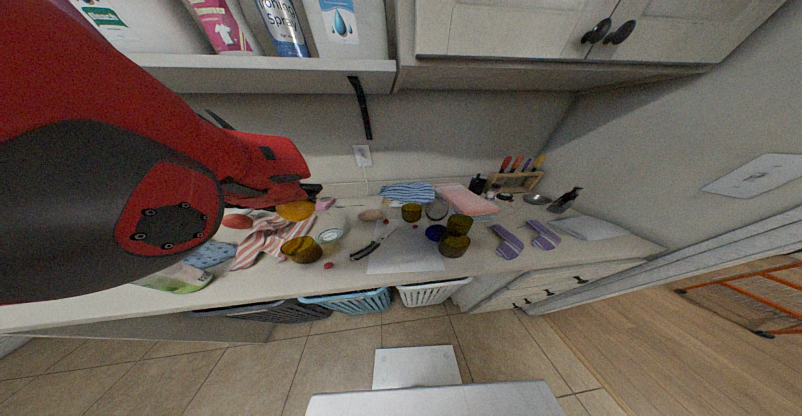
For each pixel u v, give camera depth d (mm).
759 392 688
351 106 530
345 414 189
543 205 689
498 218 598
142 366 798
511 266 391
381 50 303
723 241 364
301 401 686
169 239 84
